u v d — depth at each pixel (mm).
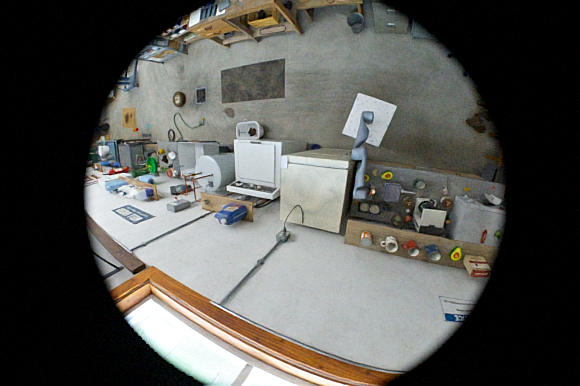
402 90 2197
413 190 1680
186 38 2965
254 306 896
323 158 1415
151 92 3973
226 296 915
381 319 842
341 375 583
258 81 2896
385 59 2163
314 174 1452
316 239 1545
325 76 2507
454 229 1444
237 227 1667
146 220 1655
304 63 2560
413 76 2098
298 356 656
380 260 1305
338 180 1392
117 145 3697
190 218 1773
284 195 1611
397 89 2216
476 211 1284
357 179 1374
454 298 929
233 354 723
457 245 1167
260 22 2317
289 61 2630
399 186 1667
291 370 642
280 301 938
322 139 2773
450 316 811
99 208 1786
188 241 1397
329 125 2679
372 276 1144
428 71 2010
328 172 1404
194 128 3701
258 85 2915
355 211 1954
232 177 2493
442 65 1916
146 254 1188
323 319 845
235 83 3062
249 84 2969
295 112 2817
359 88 2389
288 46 2568
